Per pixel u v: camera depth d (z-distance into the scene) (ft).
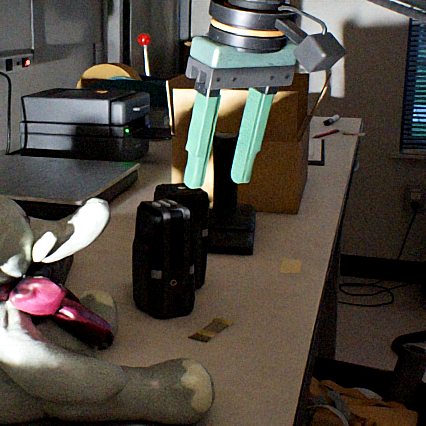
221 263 3.322
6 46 6.117
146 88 6.540
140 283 2.764
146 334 2.610
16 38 6.274
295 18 2.054
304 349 2.491
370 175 10.697
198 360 2.418
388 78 10.382
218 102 2.166
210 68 2.074
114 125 5.228
